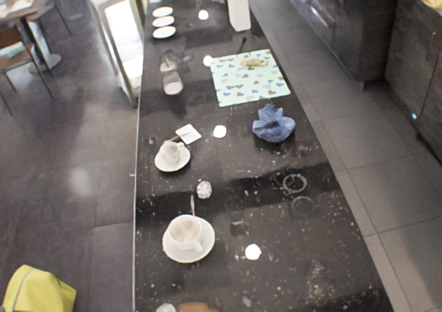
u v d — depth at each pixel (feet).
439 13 5.715
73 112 10.067
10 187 8.205
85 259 6.568
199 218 3.222
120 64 8.744
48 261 6.604
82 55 12.596
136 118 9.445
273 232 3.096
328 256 2.860
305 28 11.878
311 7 10.397
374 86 9.208
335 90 9.266
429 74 6.559
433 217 6.239
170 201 3.478
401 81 7.722
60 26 15.111
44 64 12.377
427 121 6.975
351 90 9.193
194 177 3.660
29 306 4.887
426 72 6.648
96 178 8.065
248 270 2.871
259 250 2.989
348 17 8.300
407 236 6.061
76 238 6.938
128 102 10.020
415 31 6.695
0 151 9.272
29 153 9.028
